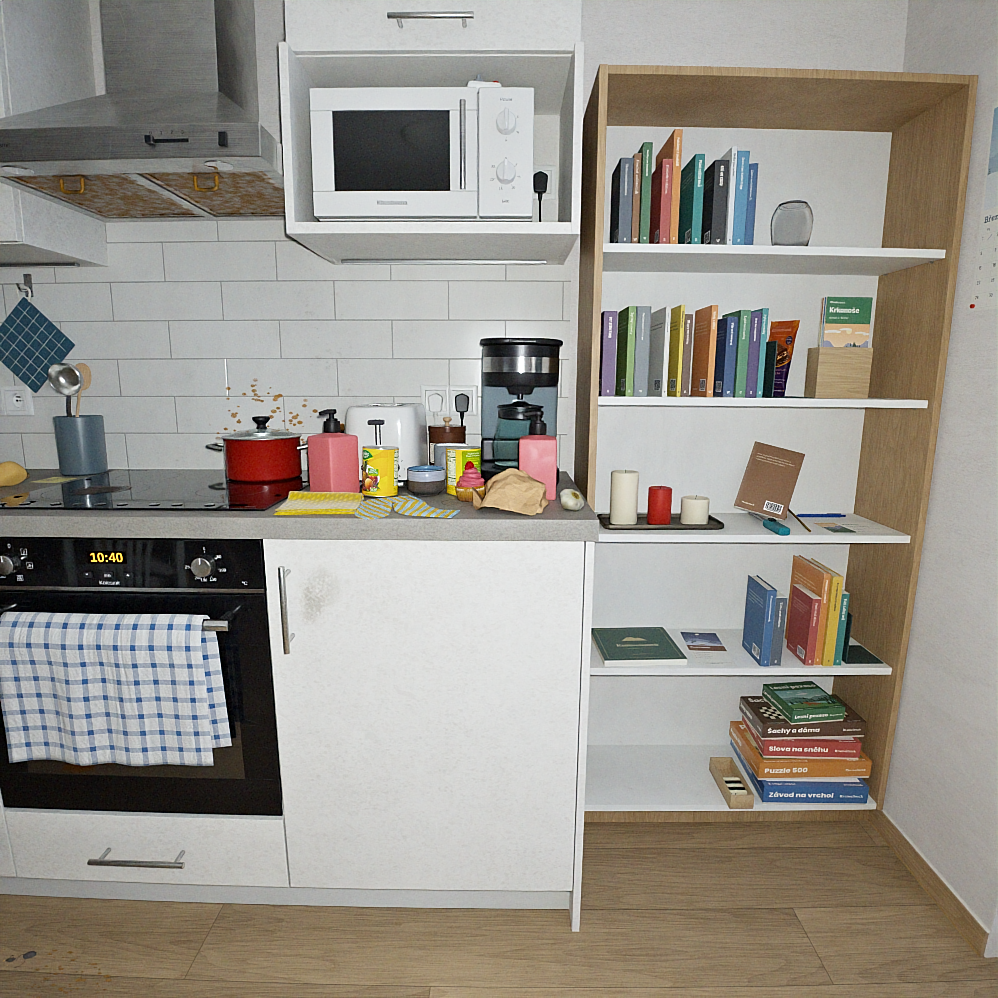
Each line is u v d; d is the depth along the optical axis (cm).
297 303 165.1
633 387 143.4
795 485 162.6
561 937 131.5
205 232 161.8
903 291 151.2
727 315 148.2
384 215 127.9
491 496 118.9
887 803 160.1
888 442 157.6
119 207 148.7
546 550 116.6
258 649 120.7
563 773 125.5
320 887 131.1
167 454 173.1
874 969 123.0
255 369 168.5
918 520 145.7
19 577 118.2
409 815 127.6
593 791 166.1
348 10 123.1
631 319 140.1
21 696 114.4
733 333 141.3
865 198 157.8
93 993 116.8
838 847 156.9
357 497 127.8
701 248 136.1
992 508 126.3
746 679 183.4
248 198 142.7
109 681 113.8
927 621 146.1
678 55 153.8
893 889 143.2
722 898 141.5
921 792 146.9
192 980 120.3
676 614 179.6
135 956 125.1
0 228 131.3
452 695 122.3
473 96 123.4
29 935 128.9
